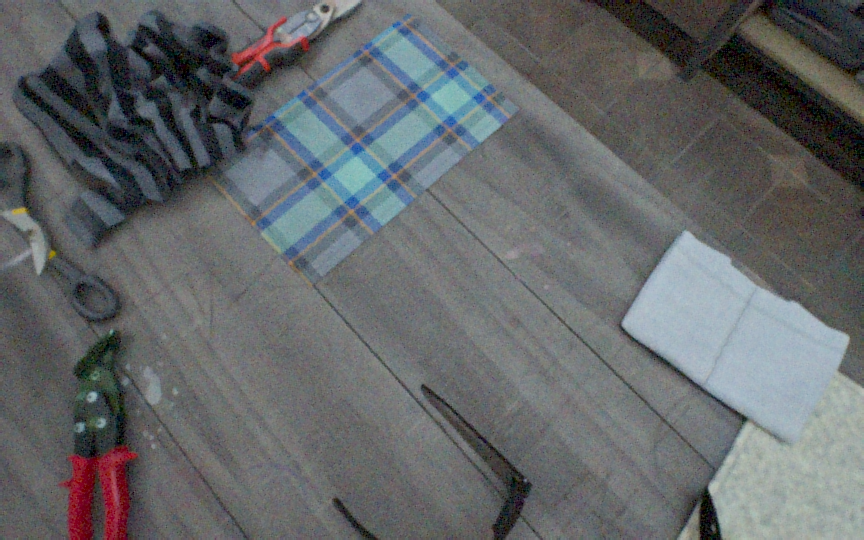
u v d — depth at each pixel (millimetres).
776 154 1394
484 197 513
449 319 474
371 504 424
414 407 448
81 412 427
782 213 1339
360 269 488
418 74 557
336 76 555
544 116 544
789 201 1350
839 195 1357
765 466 432
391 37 572
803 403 437
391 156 525
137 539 414
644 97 1447
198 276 483
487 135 534
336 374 457
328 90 549
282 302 477
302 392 451
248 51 538
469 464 434
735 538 414
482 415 447
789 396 441
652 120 1423
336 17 568
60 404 446
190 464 432
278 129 533
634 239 501
